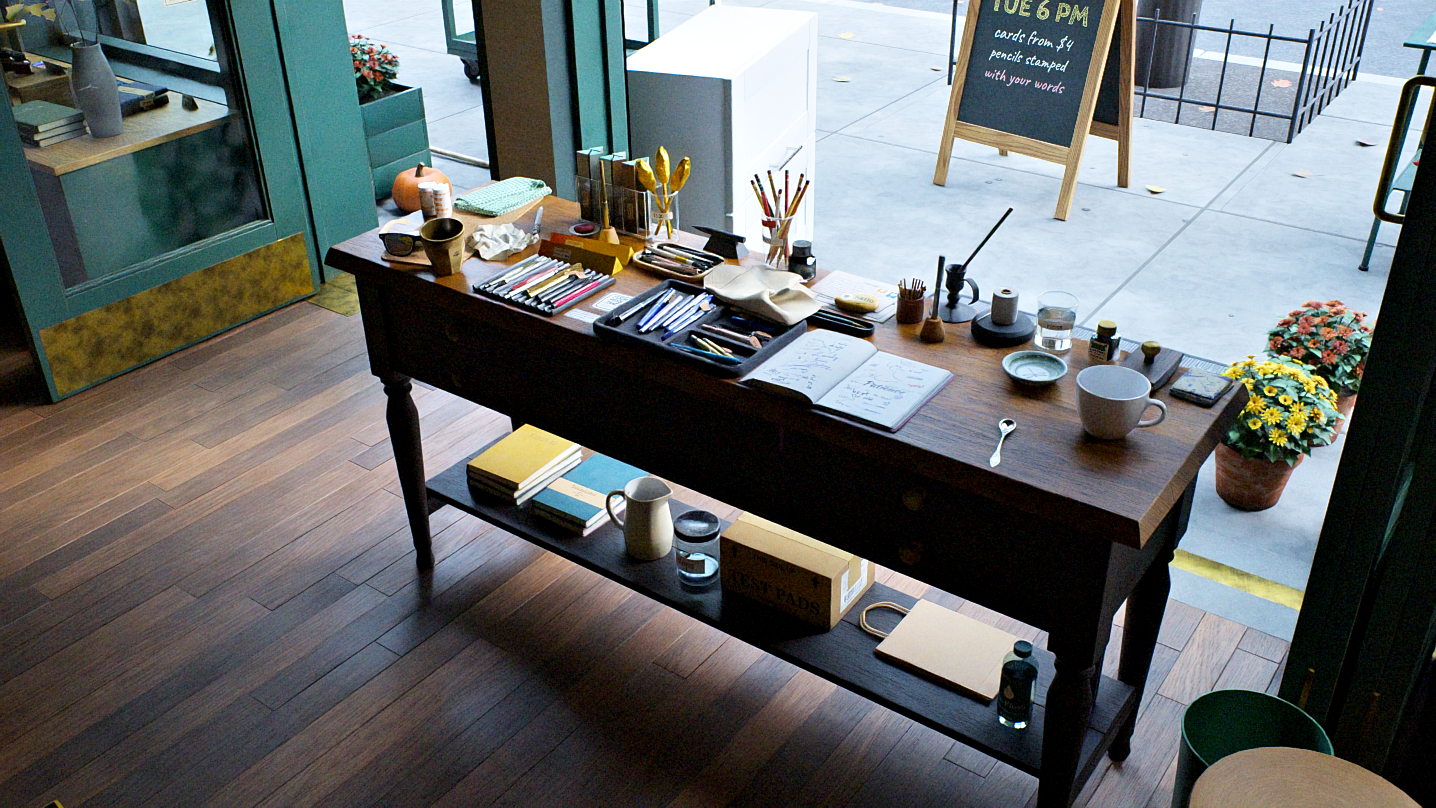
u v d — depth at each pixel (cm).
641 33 684.2
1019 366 197.4
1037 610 182.7
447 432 332.6
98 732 241.0
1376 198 185.5
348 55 398.1
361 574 281.3
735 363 198.1
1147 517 165.4
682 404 209.1
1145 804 221.0
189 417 341.8
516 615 268.1
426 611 269.8
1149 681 247.3
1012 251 426.1
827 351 201.0
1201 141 517.1
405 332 247.3
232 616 269.8
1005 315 205.7
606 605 270.4
